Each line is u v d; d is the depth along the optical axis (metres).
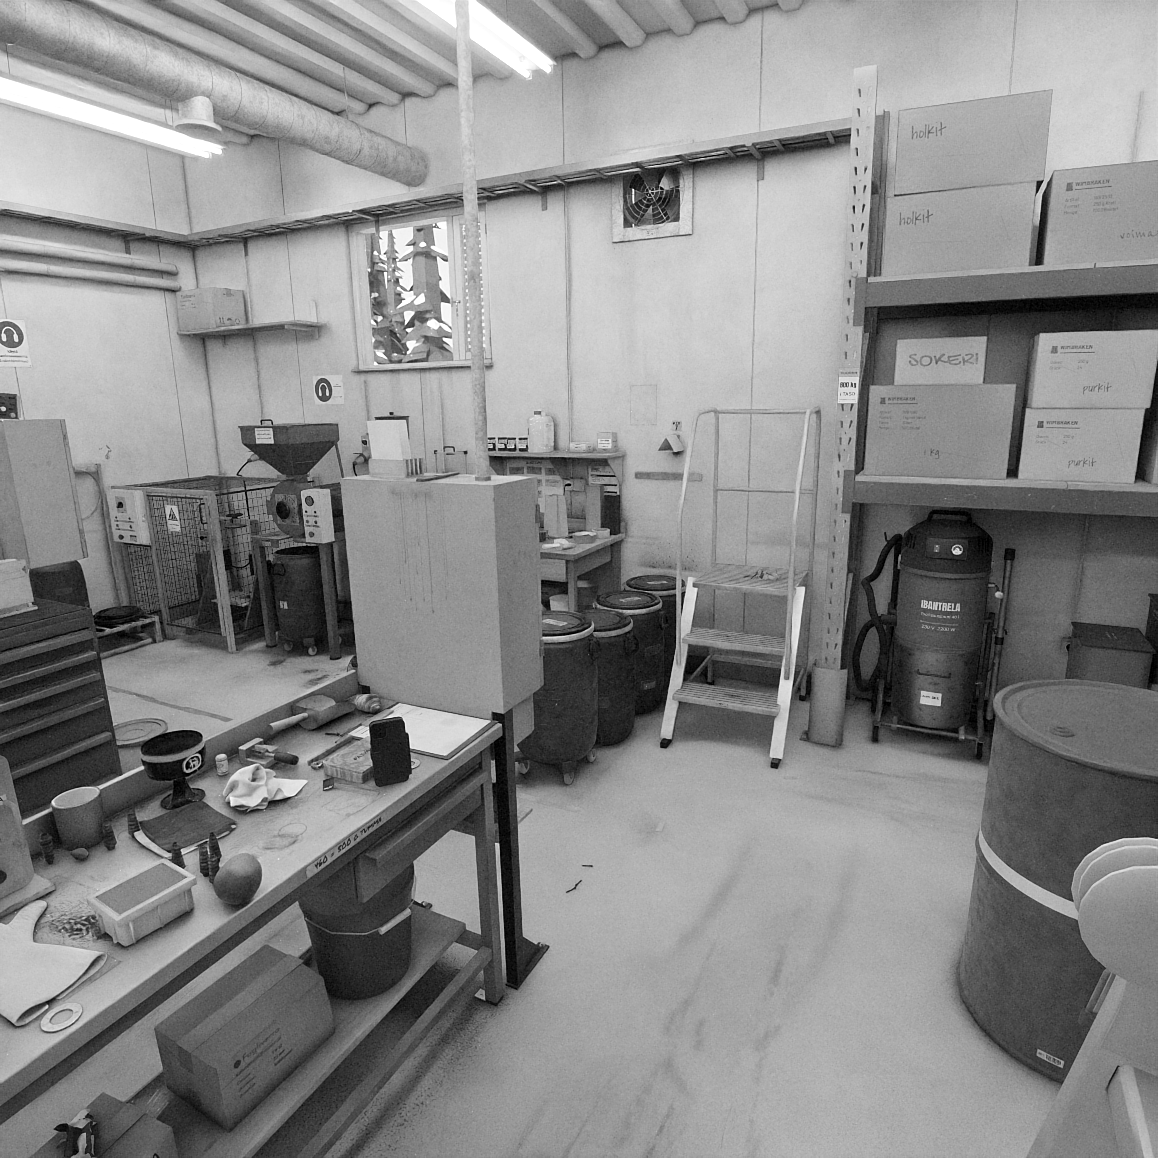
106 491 5.253
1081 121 3.178
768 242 3.874
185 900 1.205
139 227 5.141
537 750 3.231
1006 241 2.929
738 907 2.479
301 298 5.376
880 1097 1.780
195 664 4.894
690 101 3.888
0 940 1.129
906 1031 1.968
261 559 5.073
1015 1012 1.862
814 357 3.900
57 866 1.337
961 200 2.966
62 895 1.256
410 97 4.620
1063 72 3.166
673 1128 1.717
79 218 4.778
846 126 3.393
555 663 3.120
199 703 4.250
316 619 4.970
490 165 4.481
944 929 2.348
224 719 4.028
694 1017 2.035
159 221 5.496
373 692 2.132
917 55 3.393
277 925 2.421
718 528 4.347
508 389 4.770
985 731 3.731
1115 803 1.612
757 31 3.670
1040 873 1.760
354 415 5.393
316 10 3.574
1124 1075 0.527
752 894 2.543
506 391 4.780
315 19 3.651
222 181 5.474
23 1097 0.950
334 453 5.562
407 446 2.000
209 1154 1.443
